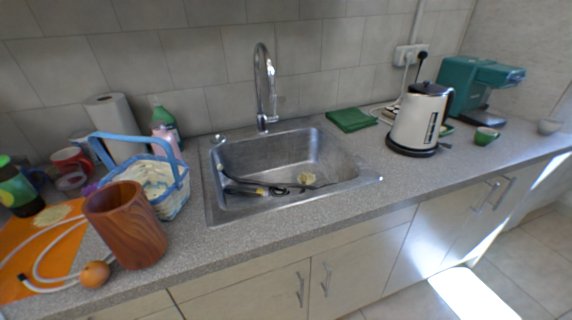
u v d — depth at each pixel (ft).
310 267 2.516
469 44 3.904
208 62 2.841
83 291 1.558
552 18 2.954
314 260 2.443
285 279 2.445
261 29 2.849
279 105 3.462
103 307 1.570
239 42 2.842
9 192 1.942
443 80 3.473
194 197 2.266
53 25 2.225
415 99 2.466
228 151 3.136
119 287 1.572
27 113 2.506
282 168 3.530
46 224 2.033
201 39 2.692
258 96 3.022
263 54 2.321
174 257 1.744
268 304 2.603
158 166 2.196
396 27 3.444
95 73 2.524
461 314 4.003
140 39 2.503
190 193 2.314
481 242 4.028
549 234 5.244
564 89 2.988
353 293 3.275
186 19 2.547
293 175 3.384
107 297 1.535
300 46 3.115
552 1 2.923
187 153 2.919
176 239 1.874
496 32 3.525
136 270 1.668
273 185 3.135
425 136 2.580
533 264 4.687
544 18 3.020
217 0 2.552
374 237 2.625
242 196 3.058
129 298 1.610
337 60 3.401
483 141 2.771
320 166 3.472
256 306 2.535
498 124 3.130
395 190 2.263
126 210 1.399
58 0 2.151
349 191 2.270
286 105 3.501
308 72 3.346
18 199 1.998
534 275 4.508
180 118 3.076
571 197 5.517
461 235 3.522
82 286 1.585
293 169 3.501
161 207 1.840
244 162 3.298
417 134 2.590
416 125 2.556
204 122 3.213
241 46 2.872
